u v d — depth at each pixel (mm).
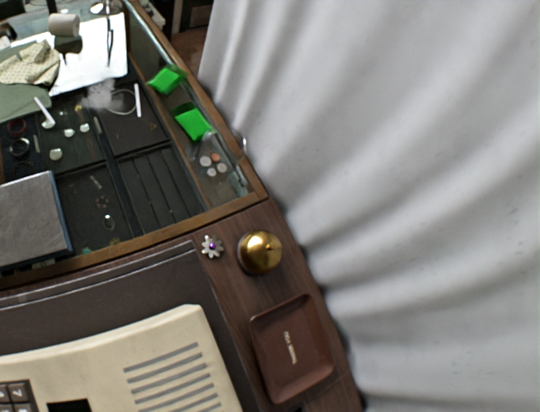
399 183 245
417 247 218
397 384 207
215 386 207
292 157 454
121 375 221
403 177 237
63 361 234
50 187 515
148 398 207
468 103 136
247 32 483
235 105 622
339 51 294
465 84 135
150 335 242
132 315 321
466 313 127
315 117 374
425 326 189
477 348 92
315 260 442
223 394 202
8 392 227
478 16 99
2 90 695
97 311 326
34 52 766
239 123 612
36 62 730
